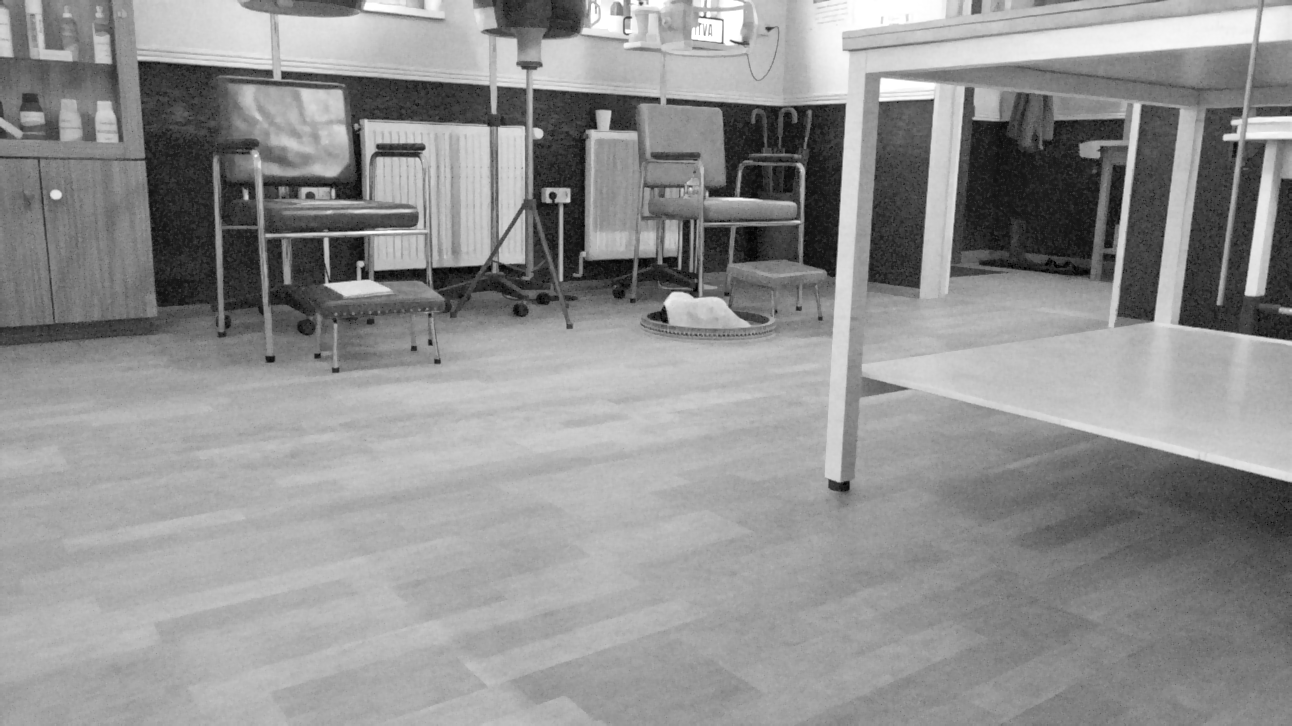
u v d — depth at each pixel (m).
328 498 1.768
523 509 1.733
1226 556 1.588
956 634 1.302
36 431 2.149
